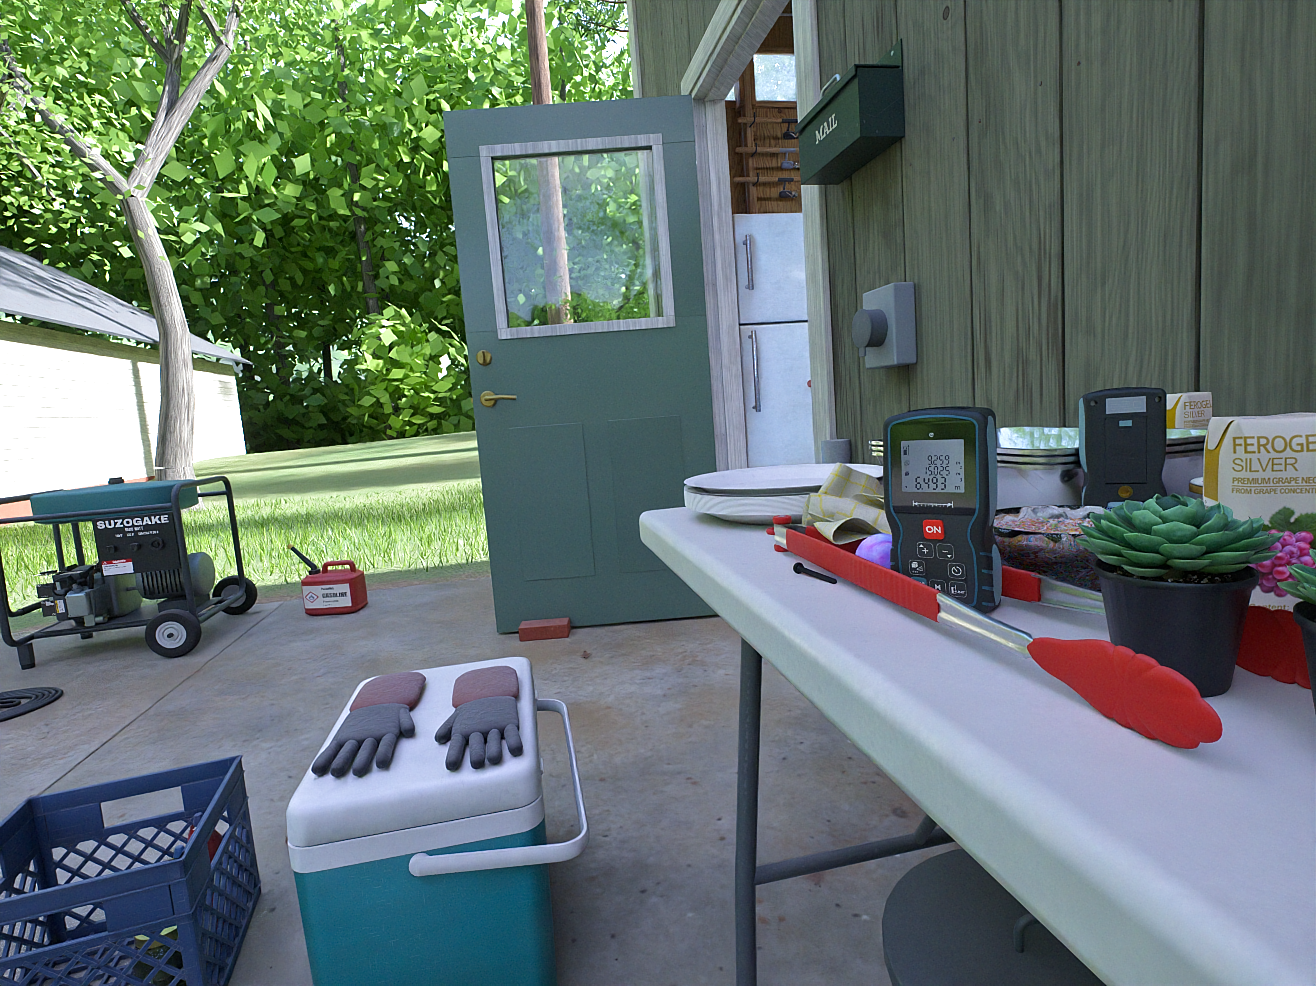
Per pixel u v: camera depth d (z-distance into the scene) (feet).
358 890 2.978
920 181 4.266
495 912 3.115
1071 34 3.078
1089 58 2.999
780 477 2.828
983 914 2.114
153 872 3.192
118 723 7.199
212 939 3.492
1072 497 1.970
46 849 3.943
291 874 4.493
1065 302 3.256
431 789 3.013
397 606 11.089
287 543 17.969
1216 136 2.509
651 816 4.829
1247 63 2.384
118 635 10.622
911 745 0.900
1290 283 2.319
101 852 4.903
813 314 5.774
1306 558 1.041
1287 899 0.538
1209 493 1.134
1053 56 3.186
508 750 3.219
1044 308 3.386
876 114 4.320
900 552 1.305
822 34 5.298
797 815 4.712
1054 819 0.675
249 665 8.736
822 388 5.742
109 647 10.016
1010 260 3.580
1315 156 2.214
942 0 3.904
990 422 1.198
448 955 3.093
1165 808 0.661
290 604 11.766
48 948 3.083
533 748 3.306
